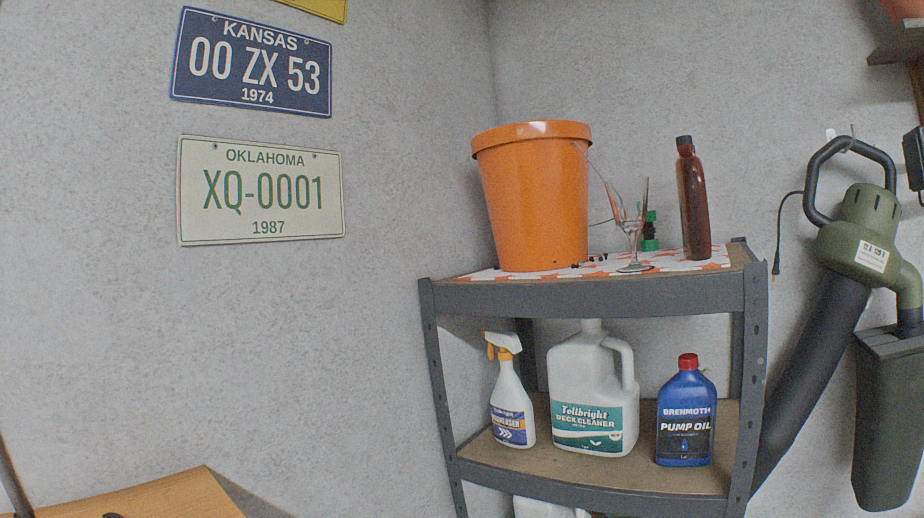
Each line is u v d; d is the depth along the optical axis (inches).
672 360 35.02
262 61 20.12
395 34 31.25
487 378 37.35
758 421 17.08
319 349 21.99
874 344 19.96
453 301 28.05
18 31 6.37
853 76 25.21
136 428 10.83
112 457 9.07
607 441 26.00
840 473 23.80
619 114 37.91
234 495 14.22
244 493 14.80
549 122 27.98
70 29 9.19
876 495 14.85
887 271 18.69
